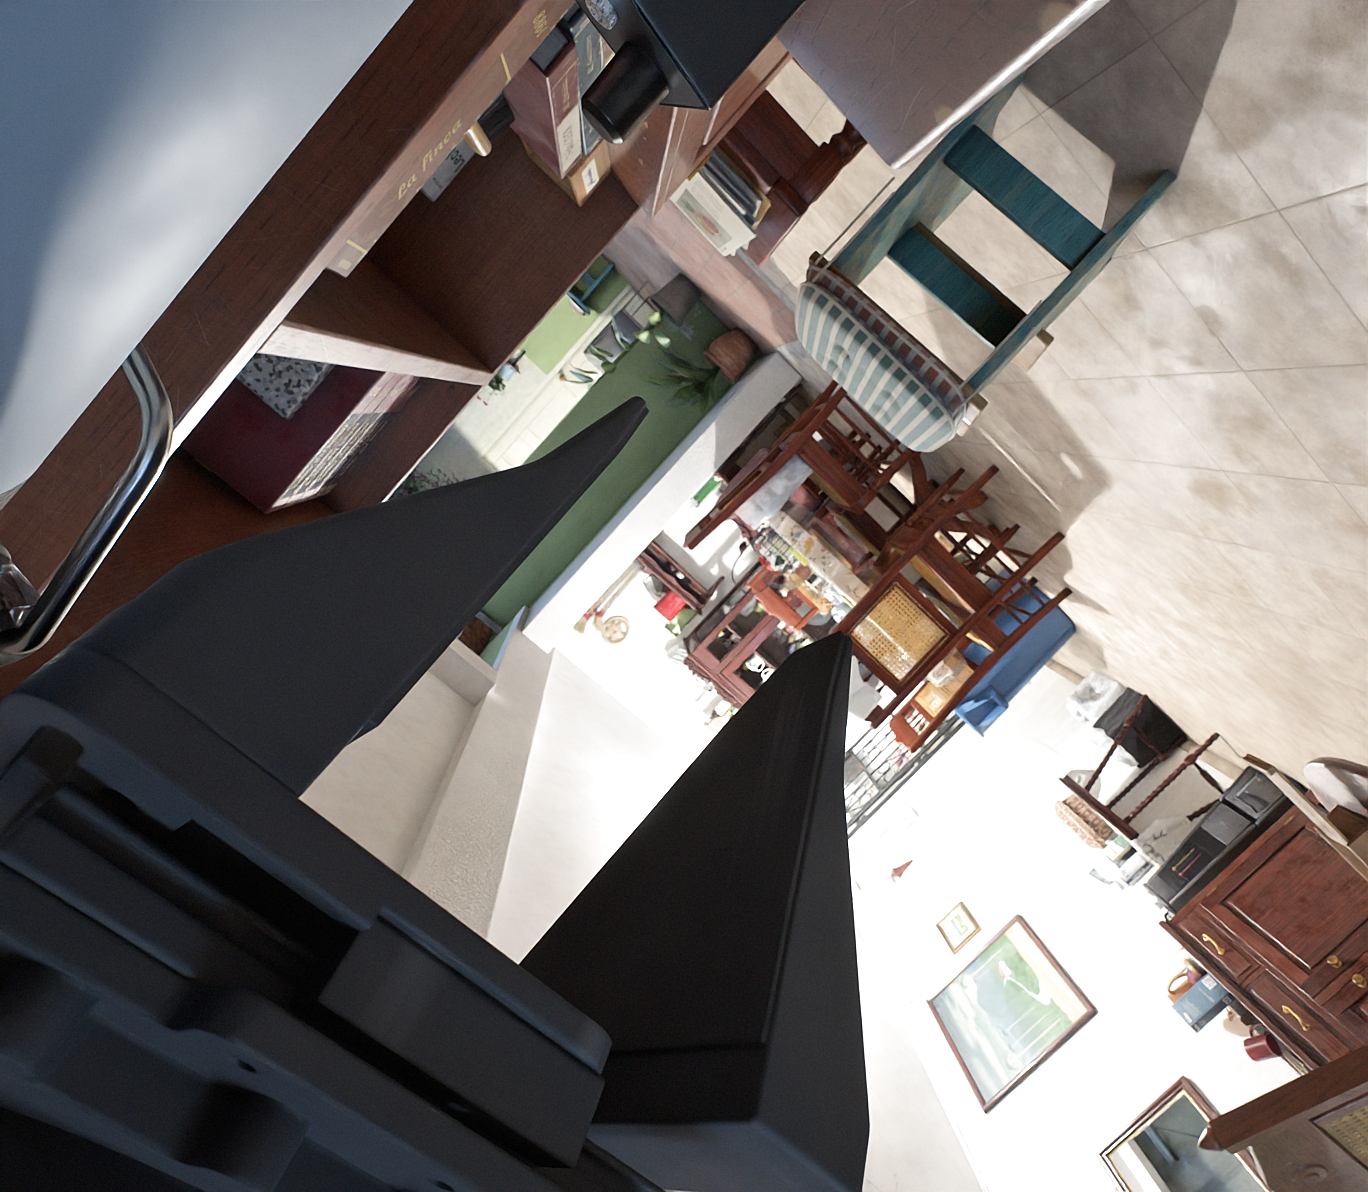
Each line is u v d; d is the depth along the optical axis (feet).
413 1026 0.229
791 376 15.717
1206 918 11.134
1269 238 4.110
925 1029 15.344
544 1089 0.249
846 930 0.372
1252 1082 10.719
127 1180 0.239
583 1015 0.263
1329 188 3.624
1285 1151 4.543
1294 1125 4.324
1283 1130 4.341
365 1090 0.211
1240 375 5.189
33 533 1.310
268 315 1.273
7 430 0.241
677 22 0.604
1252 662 9.283
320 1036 0.209
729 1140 0.314
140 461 0.334
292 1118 0.222
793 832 0.382
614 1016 0.381
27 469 0.273
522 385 24.066
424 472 24.370
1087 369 6.688
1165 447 6.738
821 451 12.066
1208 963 10.634
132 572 2.262
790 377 15.720
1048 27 0.738
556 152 2.420
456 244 3.601
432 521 0.293
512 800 10.443
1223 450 6.076
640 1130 0.337
